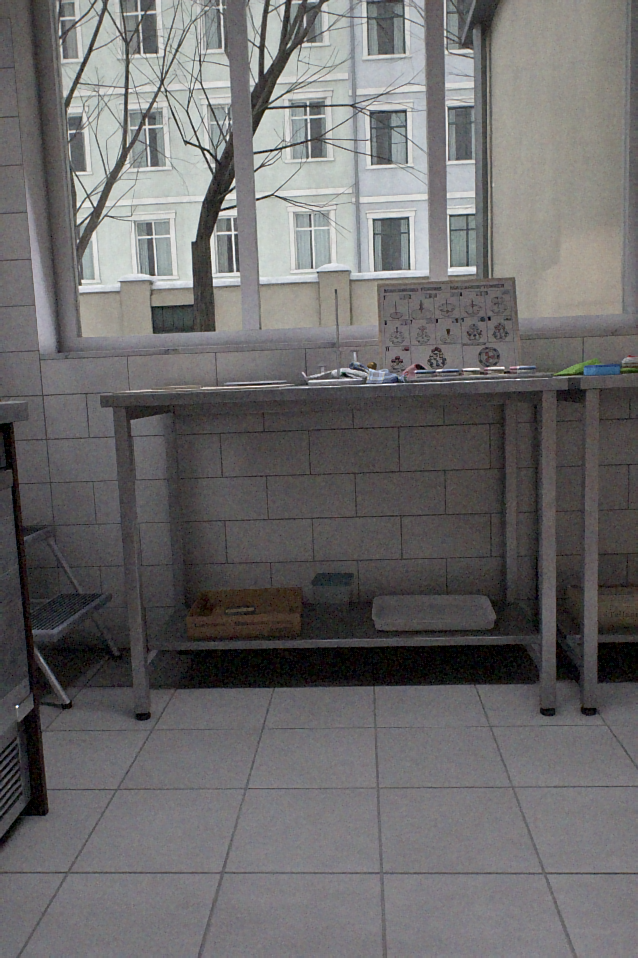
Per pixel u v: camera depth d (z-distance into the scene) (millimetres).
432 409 2529
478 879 1404
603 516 2543
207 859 1494
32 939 1296
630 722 1997
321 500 2592
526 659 2458
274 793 1723
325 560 2620
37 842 1572
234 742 1973
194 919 1328
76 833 1598
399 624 2288
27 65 2560
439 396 2463
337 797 1696
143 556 2655
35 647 2213
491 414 2520
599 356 2475
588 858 1451
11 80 2467
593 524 1977
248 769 1833
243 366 2547
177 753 1926
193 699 2251
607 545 2556
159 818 1641
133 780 1803
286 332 2711
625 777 1731
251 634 2289
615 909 1312
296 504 2599
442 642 2221
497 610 2456
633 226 2595
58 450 2622
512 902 1340
